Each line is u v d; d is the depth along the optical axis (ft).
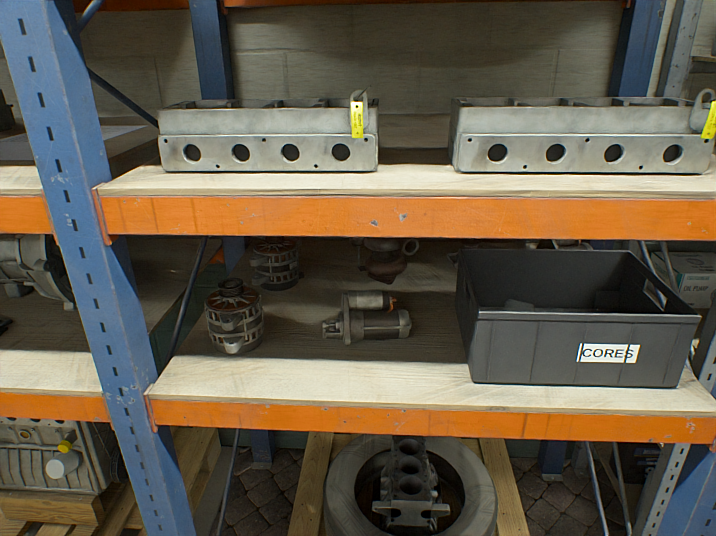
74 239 2.691
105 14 4.742
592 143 2.574
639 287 3.570
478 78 4.761
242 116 2.688
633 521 5.358
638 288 3.583
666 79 4.474
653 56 4.306
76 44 2.430
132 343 3.028
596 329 2.955
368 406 3.088
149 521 3.681
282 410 3.151
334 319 3.975
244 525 5.924
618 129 2.579
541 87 4.755
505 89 4.786
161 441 3.433
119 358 3.026
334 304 4.197
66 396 3.234
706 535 3.344
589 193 2.414
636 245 5.171
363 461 5.595
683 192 2.378
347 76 4.838
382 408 3.086
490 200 2.465
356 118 2.529
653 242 5.353
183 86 4.988
